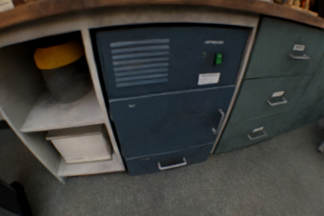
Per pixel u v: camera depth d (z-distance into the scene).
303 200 0.661
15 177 0.763
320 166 0.816
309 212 0.598
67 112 0.577
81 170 0.753
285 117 0.821
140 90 0.492
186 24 0.422
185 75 0.492
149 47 0.408
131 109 0.514
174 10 0.362
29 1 0.416
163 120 0.580
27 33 0.305
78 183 0.800
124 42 0.385
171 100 0.527
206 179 0.843
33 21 0.293
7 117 0.433
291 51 0.500
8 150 0.916
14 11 0.233
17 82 0.506
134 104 0.504
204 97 0.552
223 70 0.511
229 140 0.797
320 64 0.594
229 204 0.715
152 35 0.390
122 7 0.332
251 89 0.582
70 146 0.686
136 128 0.577
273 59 0.507
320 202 0.625
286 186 0.751
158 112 0.549
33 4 0.239
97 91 0.462
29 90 0.589
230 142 0.815
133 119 0.545
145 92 0.501
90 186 0.793
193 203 0.735
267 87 0.598
